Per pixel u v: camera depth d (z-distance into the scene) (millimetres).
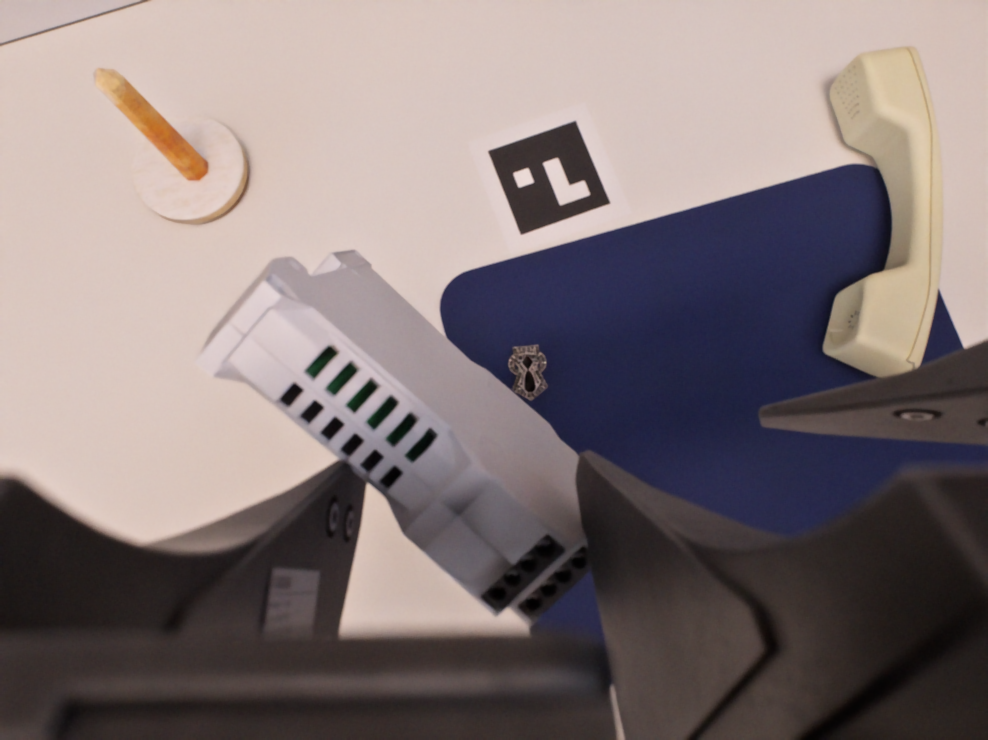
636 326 442
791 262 449
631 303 445
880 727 56
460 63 481
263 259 457
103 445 435
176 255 458
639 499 110
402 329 176
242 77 481
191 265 456
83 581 51
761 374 436
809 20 485
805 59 479
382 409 150
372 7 490
